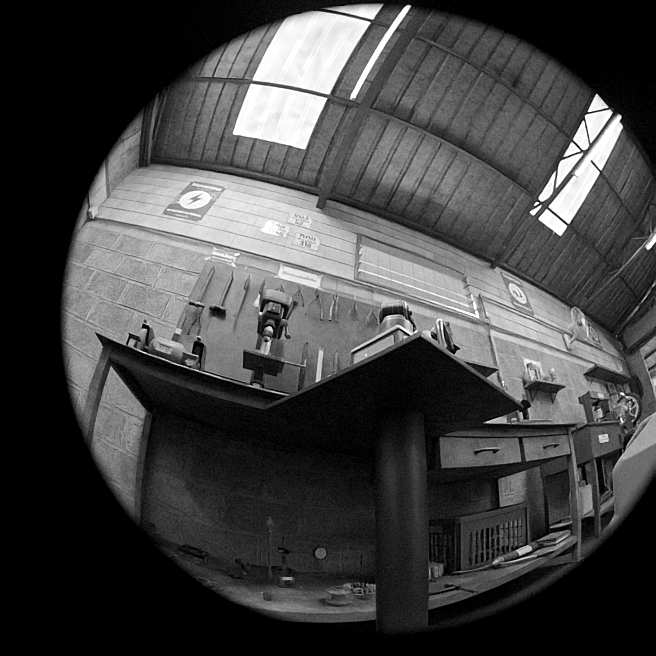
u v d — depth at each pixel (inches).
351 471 53.74
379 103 83.64
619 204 109.10
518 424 41.94
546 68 64.51
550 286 149.16
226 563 28.19
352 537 44.61
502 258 125.30
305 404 25.49
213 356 53.64
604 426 61.14
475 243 129.00
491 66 69.50
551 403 93.13
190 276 62.45
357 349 30.78
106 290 47.30
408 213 117.17
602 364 139.54
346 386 22.22
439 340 39.31
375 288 86.85
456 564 33.62
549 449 43.65
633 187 99.55
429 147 97.19
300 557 38.03
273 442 48.79
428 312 92.25
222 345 55.98
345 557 41.20
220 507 37.99
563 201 112.20
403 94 81.43
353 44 64.29
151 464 35.45
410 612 13.44
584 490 53.19
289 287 72.67
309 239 89.08
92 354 38.22
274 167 97.53
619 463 26.05
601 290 139.30
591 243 128.54
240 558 30.32
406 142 95.56
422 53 68.19
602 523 48.34
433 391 23.15
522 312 117.42
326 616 16.62
